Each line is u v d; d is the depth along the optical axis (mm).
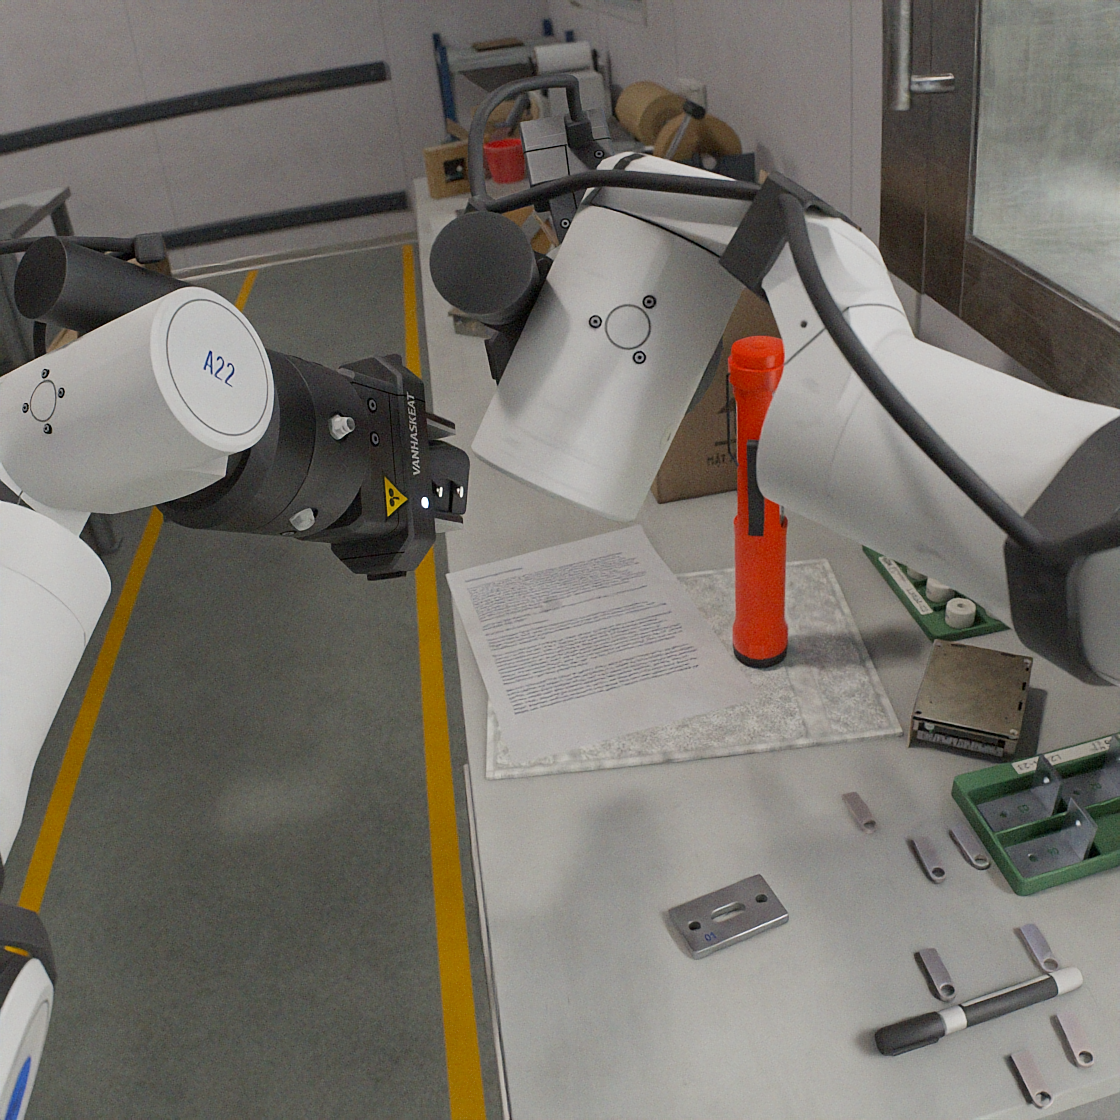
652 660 909
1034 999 582
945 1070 562
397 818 1853
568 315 343
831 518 308
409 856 1774
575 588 1014
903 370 289
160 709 2178
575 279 343
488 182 2572
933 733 774
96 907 1719
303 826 1855
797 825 740
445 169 2464
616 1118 564
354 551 560
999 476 266
